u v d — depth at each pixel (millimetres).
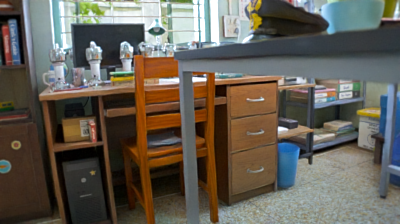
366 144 2489
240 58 595
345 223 1370
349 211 1478
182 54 875
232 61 626
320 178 1935
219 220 1487
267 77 1605
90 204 1350
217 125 1657
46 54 1664
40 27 1627
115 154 1945
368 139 2466
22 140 1410
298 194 1726
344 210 1493
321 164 2192
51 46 1671
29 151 1432
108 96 1786
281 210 1551
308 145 2311
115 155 1946
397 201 1535
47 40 1656
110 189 1302
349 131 2645
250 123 1617
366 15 722
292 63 453
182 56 877
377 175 1906
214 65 707
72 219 1318
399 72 293
